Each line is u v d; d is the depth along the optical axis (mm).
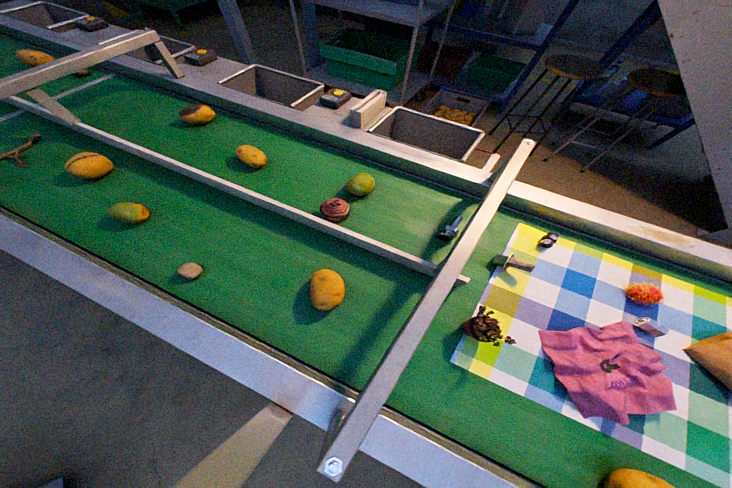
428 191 619
